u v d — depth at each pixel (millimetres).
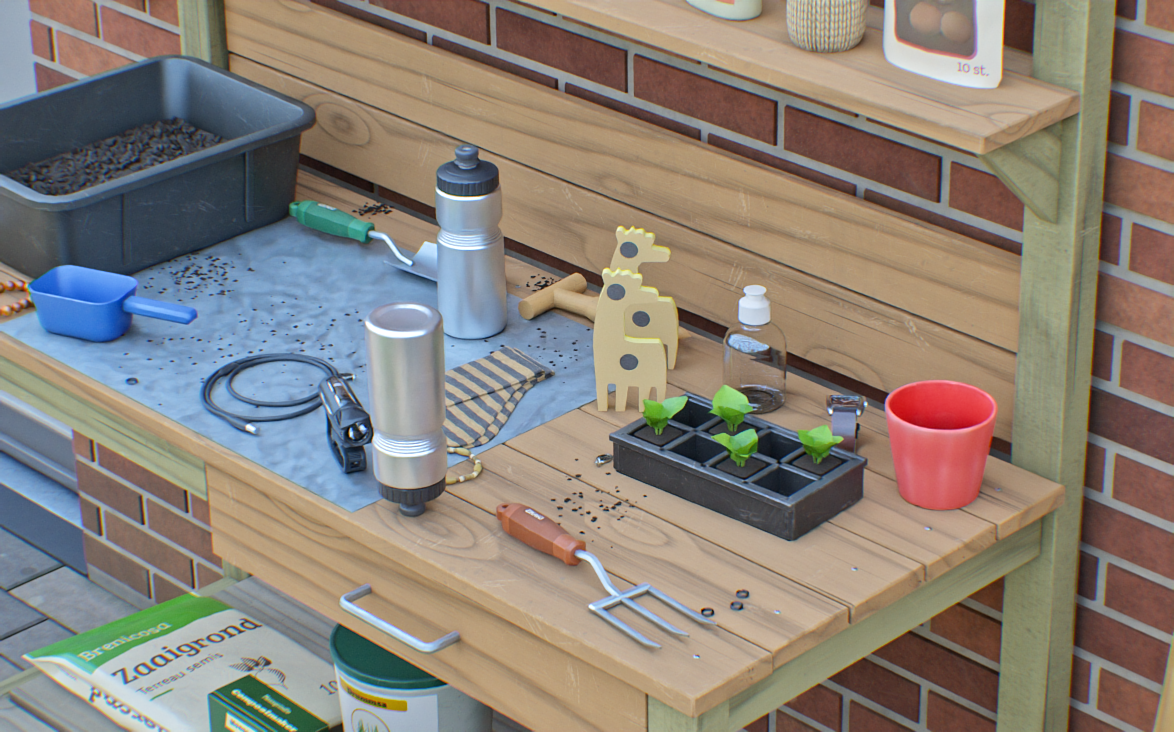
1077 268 2893
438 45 3561
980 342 3041
